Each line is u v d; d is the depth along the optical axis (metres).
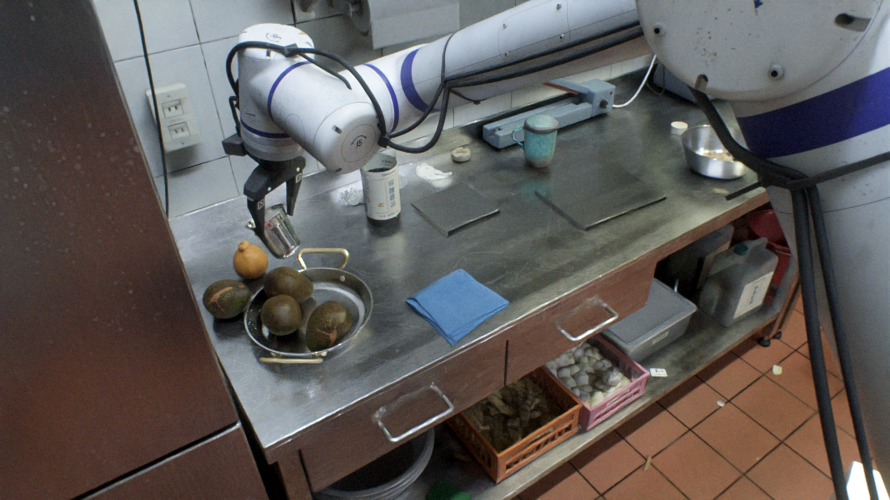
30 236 0.483
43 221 0.484
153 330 0.591
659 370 1.901
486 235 1.362
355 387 1.020
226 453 0.730
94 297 0.540
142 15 1.118
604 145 1.694
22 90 0.431
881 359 0.330
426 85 0.748
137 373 0.604
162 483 0.695
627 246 1.317
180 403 0.653
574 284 1.220
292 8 1.272
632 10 0.510
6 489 0.583
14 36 0.413
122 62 1.139
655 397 1.825
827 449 0.341
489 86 0.685
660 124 1.794
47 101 0.444
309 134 0.736
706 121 1.805
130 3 1.097
